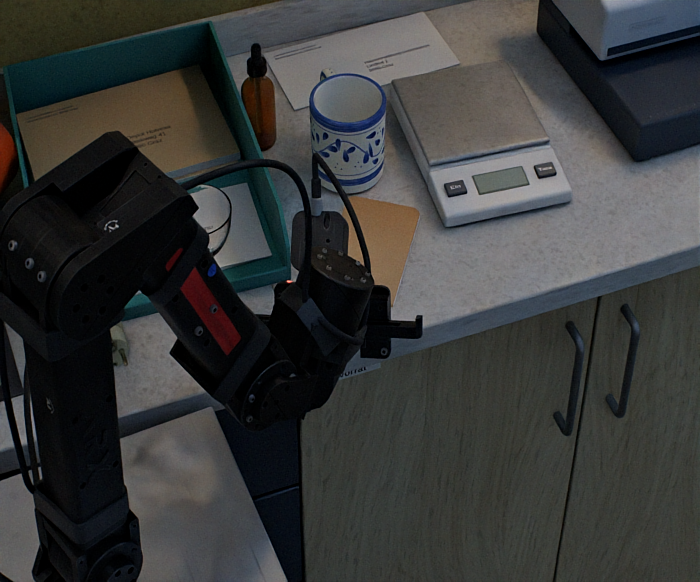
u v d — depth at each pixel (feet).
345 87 4.991
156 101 5.251
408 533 5.332
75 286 2.858
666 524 6.003
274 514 4.970
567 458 5.420
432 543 5.430
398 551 5.380
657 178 5.057
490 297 4.644
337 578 5.343
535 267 4.741
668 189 5.016
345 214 4.887
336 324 3.716
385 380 4.753
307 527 5.084
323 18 5.587
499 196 4.882
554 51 5.512
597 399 5.261
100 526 3.382
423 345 4.605
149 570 3.939
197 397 4.368
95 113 5.204
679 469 5.774
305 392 3.700
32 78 5.202
